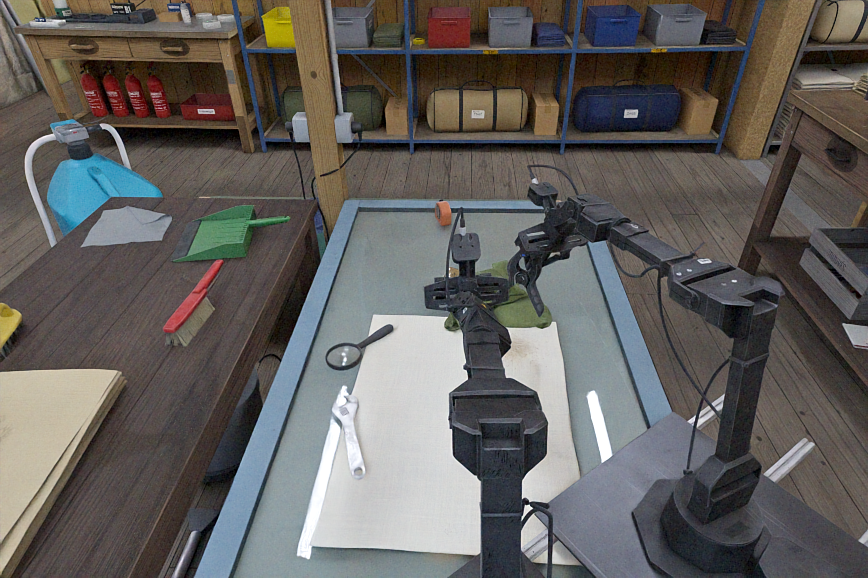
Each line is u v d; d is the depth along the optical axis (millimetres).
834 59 4575
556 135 4536
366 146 4706
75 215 2590
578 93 4520
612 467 1034
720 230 3506
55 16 4458
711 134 4497
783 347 2626
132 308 1484
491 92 4463
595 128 4506
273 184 4117
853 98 2517
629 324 1410
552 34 4081
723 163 4330
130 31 4082
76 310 1480
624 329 1394
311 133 1863
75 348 1359
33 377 1204
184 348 1353
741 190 3951
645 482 1008
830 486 2032
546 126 4505
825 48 3971
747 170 4219
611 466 1036
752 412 787
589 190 3987
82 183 2681
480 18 4484
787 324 2761
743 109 4333
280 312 2875
